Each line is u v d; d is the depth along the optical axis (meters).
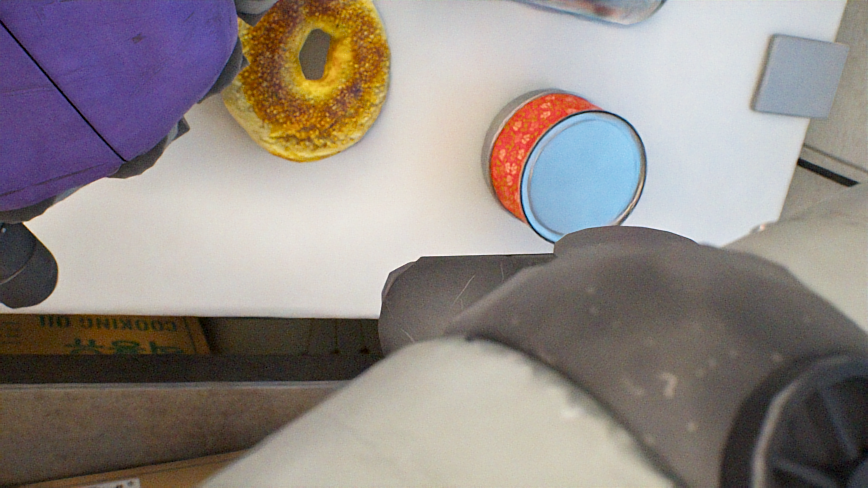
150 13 0.278
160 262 0.560
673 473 0.055
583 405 0.057
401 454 0.055
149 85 0.295
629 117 0.635
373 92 0.539
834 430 0.056
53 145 0.292
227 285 0.579
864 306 0.069
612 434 0.055
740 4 0.633
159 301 0.568
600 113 0.559
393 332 0.158
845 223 0.078
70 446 0.581
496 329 0.067
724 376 0.058
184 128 0.405
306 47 0.544
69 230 0.535
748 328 0.061
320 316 0.612
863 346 0.064
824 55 0.664
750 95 0.662
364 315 0.621
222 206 0.560
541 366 0.060
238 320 1.228
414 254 0.616
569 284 0.067
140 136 0.305
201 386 0.598
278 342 1.244
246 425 0.618
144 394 0.586
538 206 0.567
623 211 0.590
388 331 0.159
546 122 0.557
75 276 0.545
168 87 0.299
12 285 0.383
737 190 0.688
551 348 0.062
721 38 0.637
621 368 0.059
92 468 0.592
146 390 0.585
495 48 0.584
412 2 0.556
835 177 0.768
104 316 1.141
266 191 0.566
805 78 0.665
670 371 0.059
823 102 0.678
